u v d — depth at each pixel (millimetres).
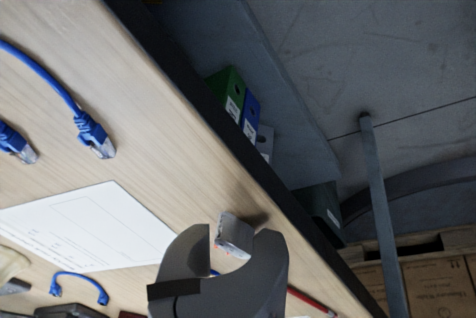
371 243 1941
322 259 371
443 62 1185
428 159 1538
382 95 1314
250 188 288
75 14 188
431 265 1724
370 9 1081
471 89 1251
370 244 1951
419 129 1417
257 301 195
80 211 347
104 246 403
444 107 1322
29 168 304
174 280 207
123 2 195
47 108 245
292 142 1157
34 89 233
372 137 1282
